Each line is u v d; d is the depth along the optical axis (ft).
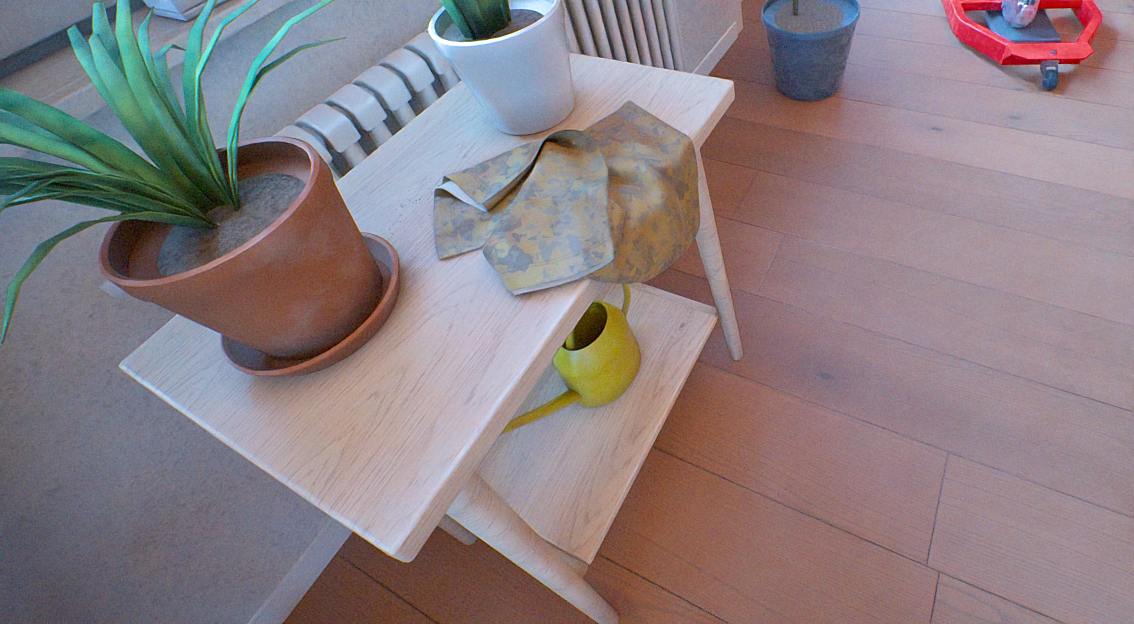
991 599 2.705
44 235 1.764
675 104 2.183
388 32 2.710
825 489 3.128
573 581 2.223
